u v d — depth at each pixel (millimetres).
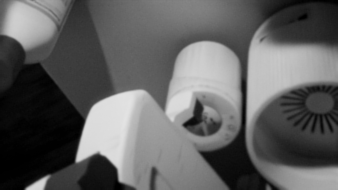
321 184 606
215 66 632
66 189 123
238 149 726
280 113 624
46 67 726
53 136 1934
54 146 1949
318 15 624
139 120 428
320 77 549
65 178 126
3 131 1955
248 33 671
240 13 663
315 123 626
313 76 551
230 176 742
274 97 559
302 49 586
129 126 420
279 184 595
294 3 650
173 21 679
